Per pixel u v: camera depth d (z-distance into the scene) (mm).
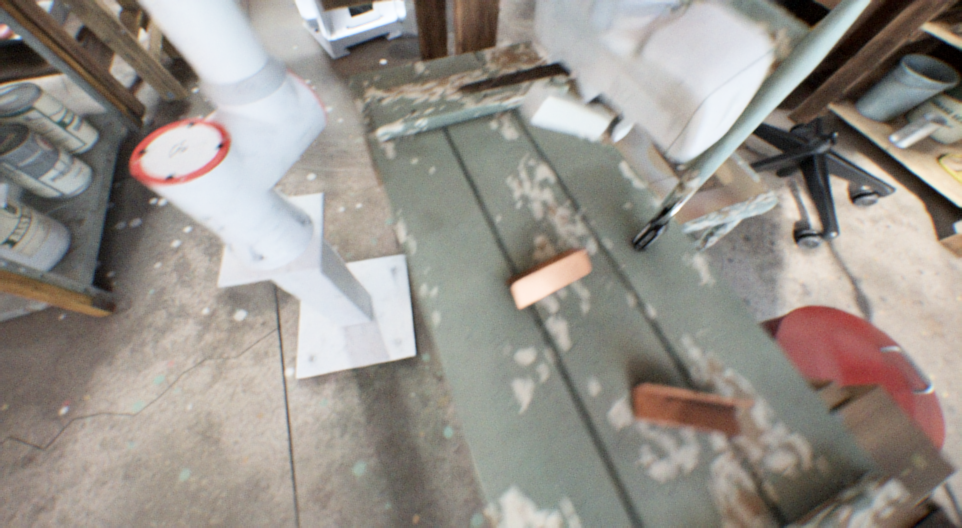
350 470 825
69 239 1005
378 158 431
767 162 1192
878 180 1189
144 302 1021
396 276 1074
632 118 258
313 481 812
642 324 331
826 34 288
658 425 287
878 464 294
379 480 817
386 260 1101
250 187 440
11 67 1187
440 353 311
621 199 409
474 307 335
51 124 1084
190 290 1044
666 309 340
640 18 211
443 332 321
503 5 1971
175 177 372
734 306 343
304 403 896
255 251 522
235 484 805
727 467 273
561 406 292
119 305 1011
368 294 1019
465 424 283
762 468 273
